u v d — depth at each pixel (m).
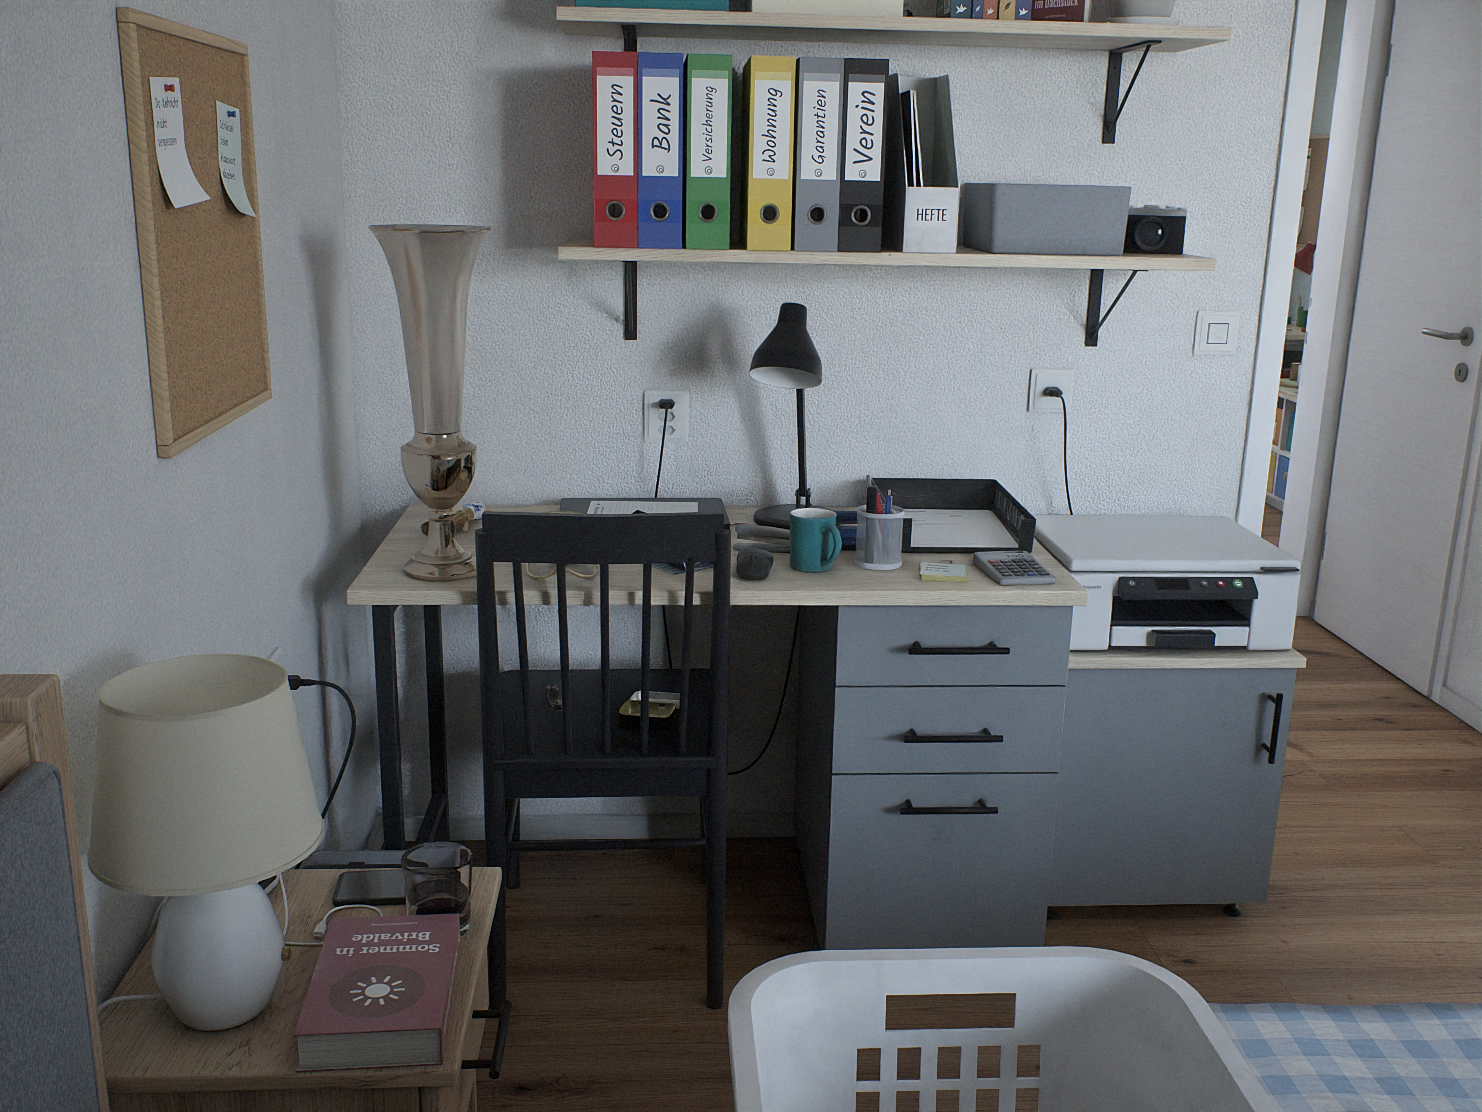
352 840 2.746
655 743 2.382
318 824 1.424
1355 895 2.860
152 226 1.599
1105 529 2.742
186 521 1.766
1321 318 4.529
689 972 2.532
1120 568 2.527
